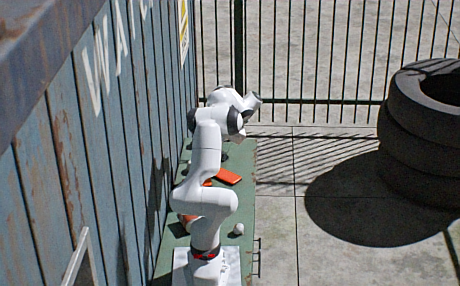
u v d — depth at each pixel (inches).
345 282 156.33
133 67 84.90
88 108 64.65
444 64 191.62
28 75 34.52
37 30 35.69
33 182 49.38
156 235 106.23
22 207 47.09
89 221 65.57
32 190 48.41
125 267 81.80
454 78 198.62
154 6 100.52
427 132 169.43
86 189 64.37
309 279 157.55
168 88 116.56
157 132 105.81
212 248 98.03
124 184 81.79
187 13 137.85
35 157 49.76
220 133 96.77
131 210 86.24
